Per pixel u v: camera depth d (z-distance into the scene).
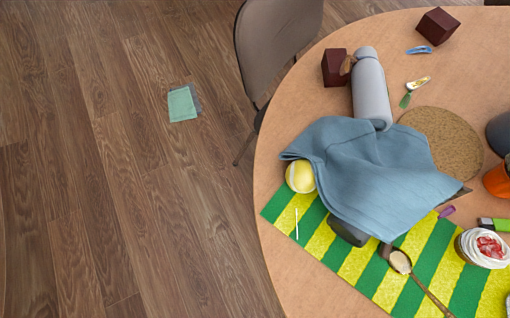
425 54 0.748
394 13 0.812
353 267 0.523
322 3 0.925
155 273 1.193
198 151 1.433
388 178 0.482
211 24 1.806
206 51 1.711
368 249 0.537
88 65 1.656
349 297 0.505
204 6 1.875
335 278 0.518
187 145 1.446
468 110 0.676
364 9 1.883
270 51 0.837
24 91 1.572
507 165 0.542
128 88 1.590
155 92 1.581
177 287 1.172
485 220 0.555
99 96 1.565
